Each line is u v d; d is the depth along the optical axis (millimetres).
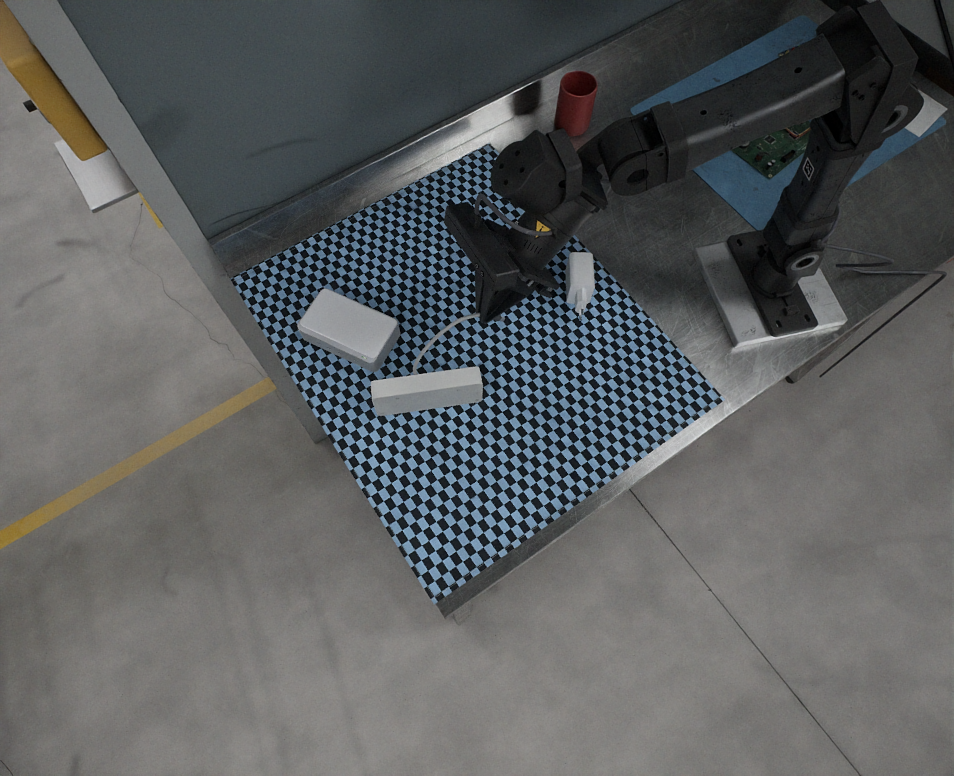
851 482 1790
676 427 923
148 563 1707
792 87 608
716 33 1260
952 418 1866
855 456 1820
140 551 1720
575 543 1725
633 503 1769
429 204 1089
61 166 2269
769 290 974
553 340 982
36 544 1729
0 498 1781
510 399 942
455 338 984
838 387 1908
